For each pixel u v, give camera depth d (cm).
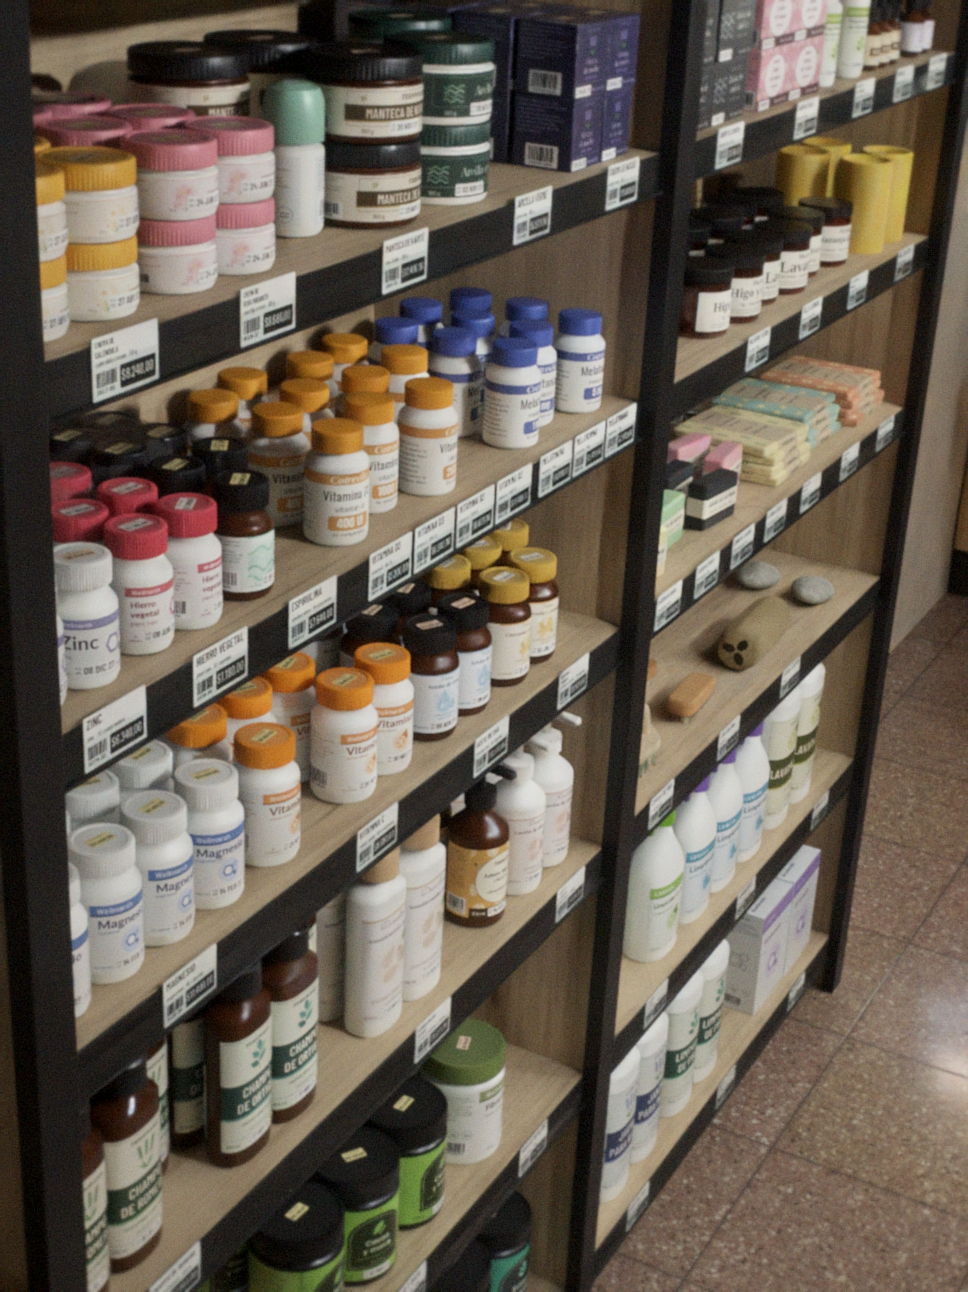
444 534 160.1
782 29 205.2
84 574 124.6
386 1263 191.9
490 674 180.8
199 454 145.4
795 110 208.2
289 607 141.5
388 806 164.6
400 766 169.5
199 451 145.4
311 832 160.0
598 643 196.8
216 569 136.3
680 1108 269.2
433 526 158.1
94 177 116.1
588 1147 226.8
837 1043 302.8
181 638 135.9
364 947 173.9
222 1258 156.3
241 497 138.8
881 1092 292.1
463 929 195.5
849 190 250.9
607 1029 221.4
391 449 157.7
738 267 216.0
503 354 172.8
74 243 118.0
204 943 144.6
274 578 146.4
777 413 254.2
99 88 157.3
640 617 199.4
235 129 128.9
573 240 189.0
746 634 251.0
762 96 204.6
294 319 133.0
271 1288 180.8
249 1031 156.6
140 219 124.7
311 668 164.3
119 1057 136.3
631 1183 255.7
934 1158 278.8
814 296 232.2
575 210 167.4
